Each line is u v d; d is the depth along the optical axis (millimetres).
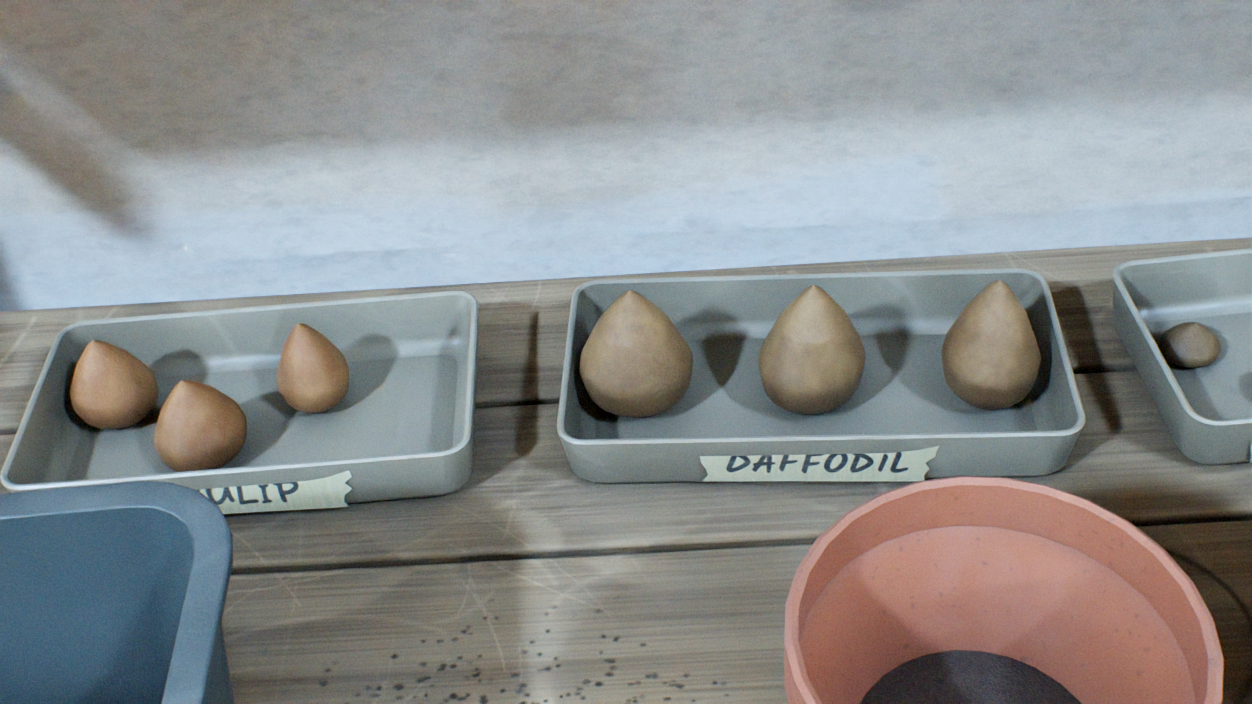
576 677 540
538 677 541
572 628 558
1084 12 678
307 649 558
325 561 594
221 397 619
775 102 707
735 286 667
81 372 633
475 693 537
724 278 665
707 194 743
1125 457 608
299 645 560
